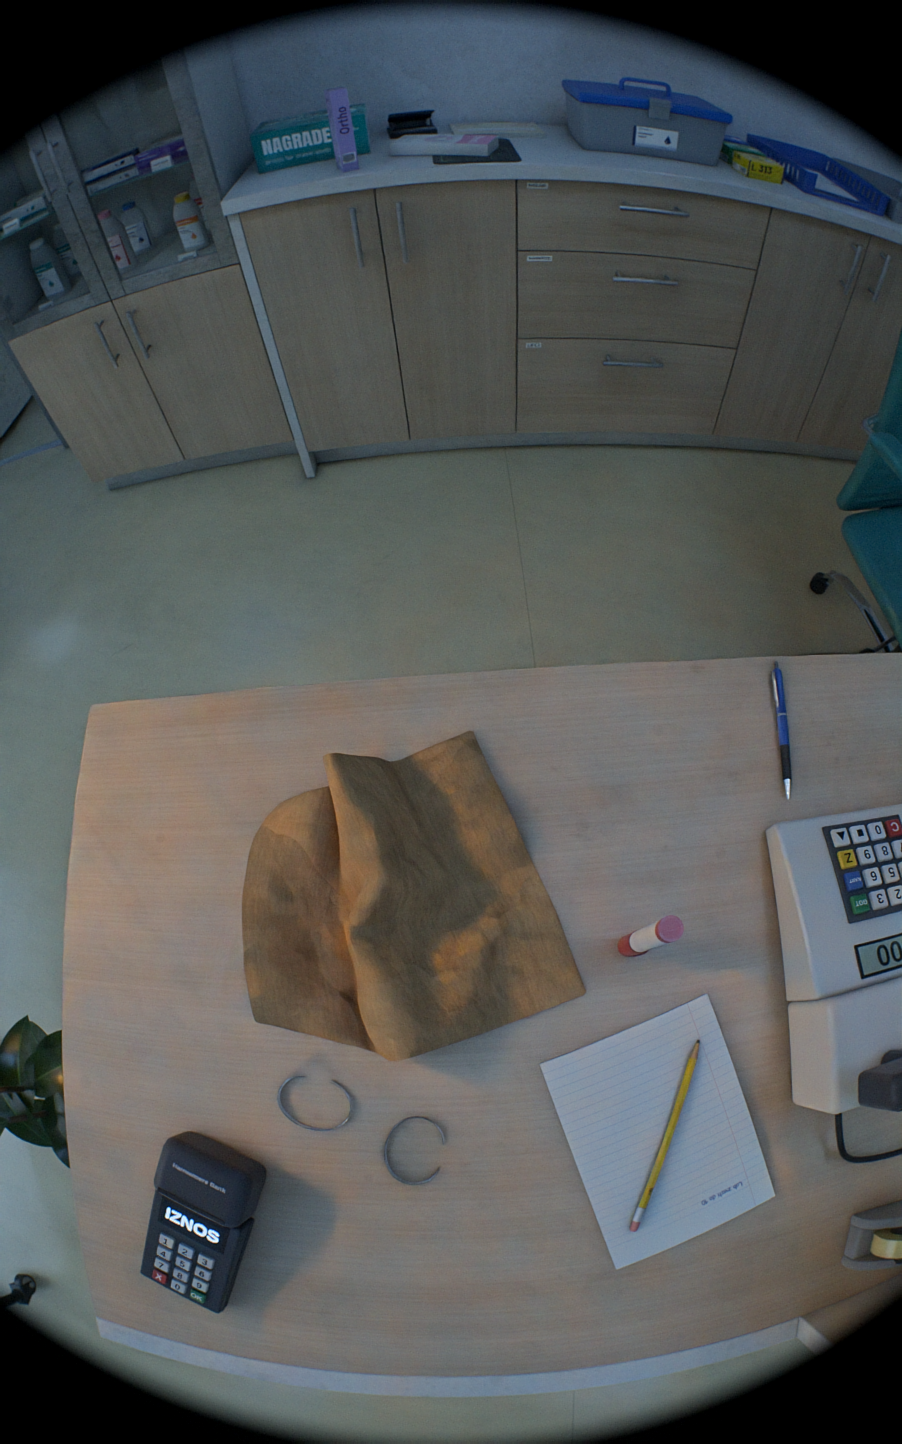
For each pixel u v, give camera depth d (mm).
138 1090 462
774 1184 394
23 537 1783
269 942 484
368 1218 414
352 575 1585
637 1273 375
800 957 439
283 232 1024
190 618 1572
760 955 482
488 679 601
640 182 905
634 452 1715
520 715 585
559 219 1025
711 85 876
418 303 1234
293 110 994
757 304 1175
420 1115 451
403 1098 458
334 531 1650
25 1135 634
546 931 502
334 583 1579
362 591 1563
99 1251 389
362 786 500
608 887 518
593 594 1519
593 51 839
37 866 1325
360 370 1407
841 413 1457
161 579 1635
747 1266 362
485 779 551
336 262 1114
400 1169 432
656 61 839
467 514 1643
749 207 928
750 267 1080
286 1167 434
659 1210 395
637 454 1711
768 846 511
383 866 471
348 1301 378
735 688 582
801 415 1491
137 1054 476
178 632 1557
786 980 461
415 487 1695
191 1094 462
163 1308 365
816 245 979
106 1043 480
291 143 920
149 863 548
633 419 1568
